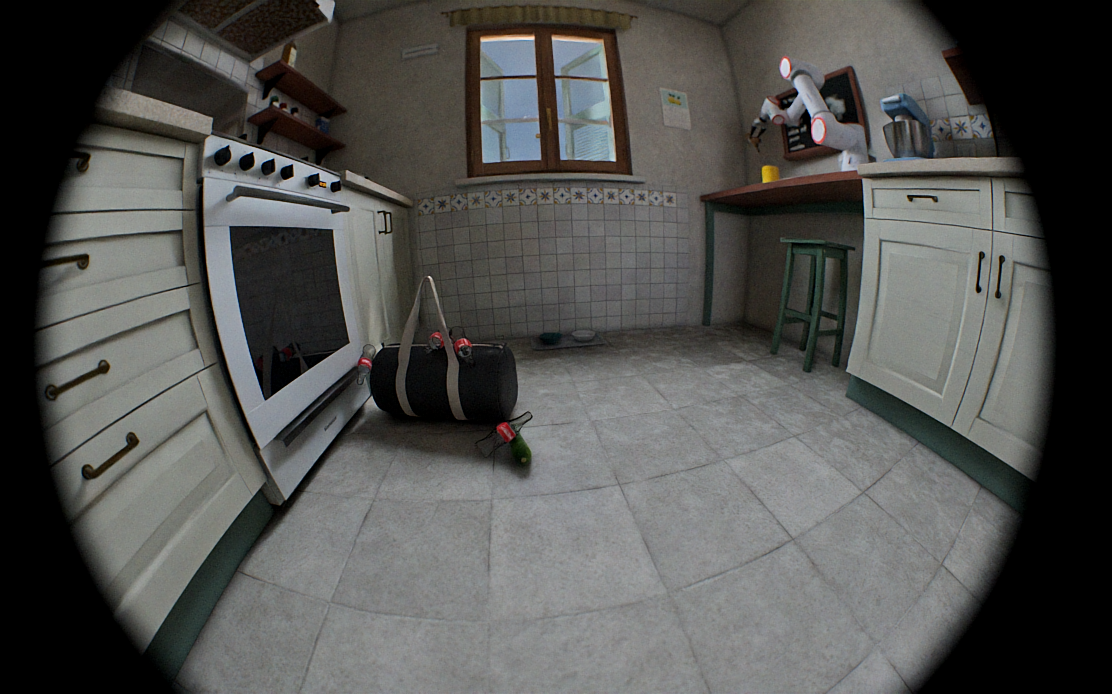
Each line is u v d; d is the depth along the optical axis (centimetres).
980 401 22.4
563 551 48.8
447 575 43.1
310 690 15.2
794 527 42.0
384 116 135.8
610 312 187.7
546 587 41.3
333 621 28.8
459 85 135.8
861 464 50.1
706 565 40.6
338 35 105.6
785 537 40.6
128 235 14.1
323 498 57.8
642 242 176.2
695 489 60.1
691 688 20.0
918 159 34.0
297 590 32.1
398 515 56.5
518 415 99.4
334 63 114.6
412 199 155.2
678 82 144.1
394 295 139.0
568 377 127.1
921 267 42.7
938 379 38.7
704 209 173.5
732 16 108.6
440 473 71.5
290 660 18.5
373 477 68.1
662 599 36.2
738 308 197.4
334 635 26.3
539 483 67.9
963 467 25.7
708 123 154.6
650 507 57.3
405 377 89.7
